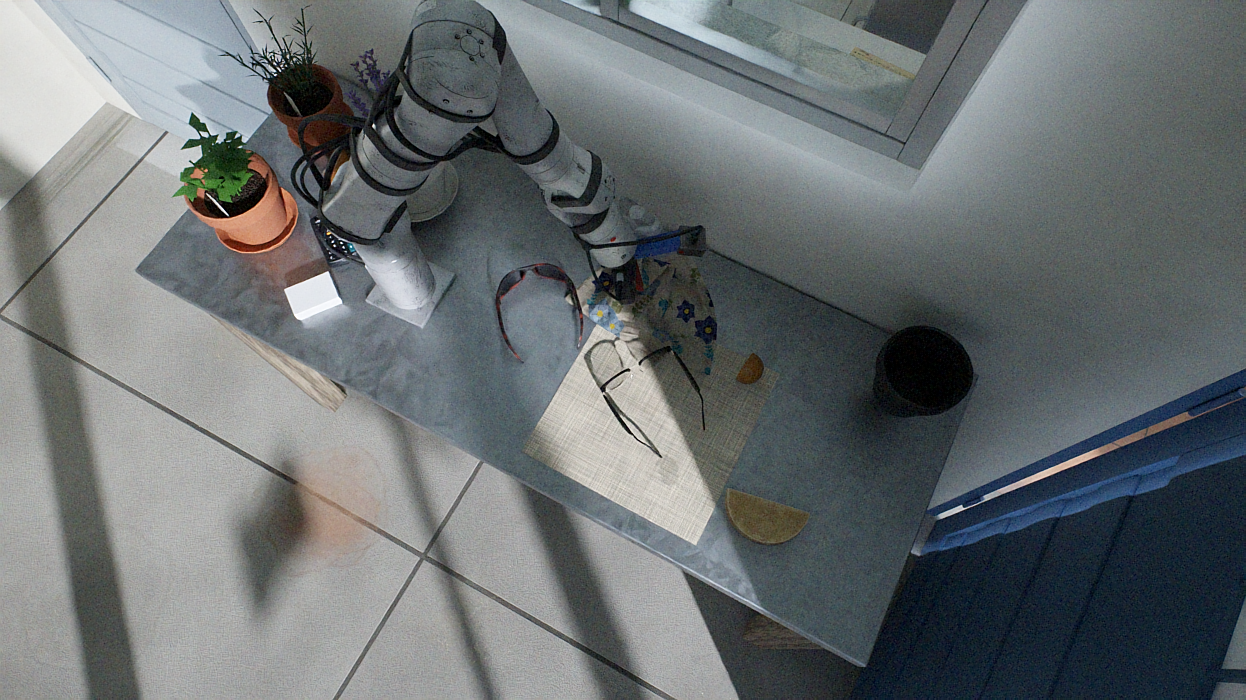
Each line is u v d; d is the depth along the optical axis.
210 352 2.250
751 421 1.315
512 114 0.871
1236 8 0.670
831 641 1.190
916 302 1.271
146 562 2.035
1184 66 0.732
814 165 1.104
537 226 1.451
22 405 2.187
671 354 1.336
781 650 1.970
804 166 1.116
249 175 1.326
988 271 1.117
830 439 1.306
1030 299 1.126
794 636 1.439
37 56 2.308
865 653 1.184
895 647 1.837
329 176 1.070
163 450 2.144
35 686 1.926
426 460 2.140
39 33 2.284
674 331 1.373
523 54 1.217
